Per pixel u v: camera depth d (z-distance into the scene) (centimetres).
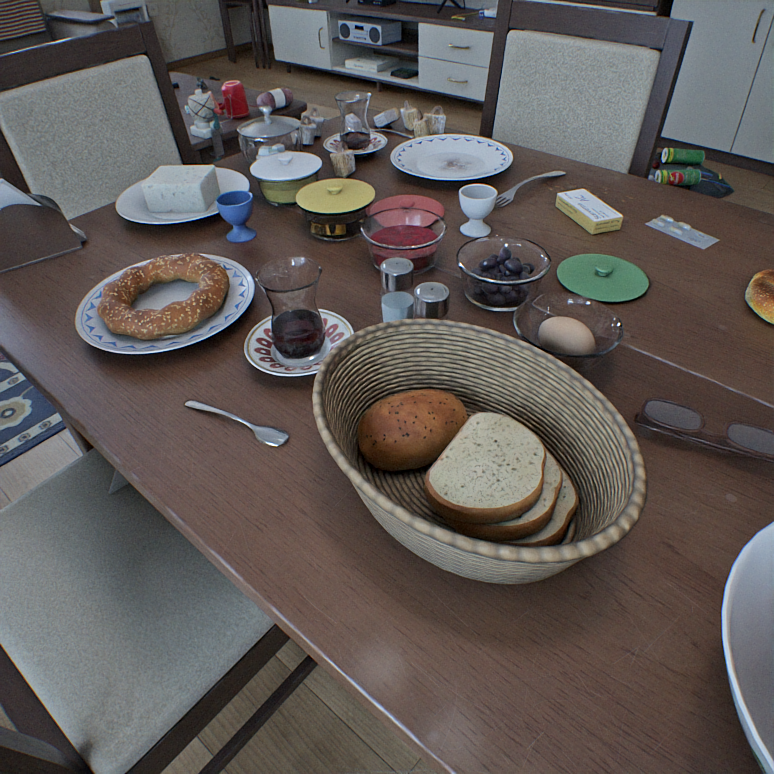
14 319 67.5
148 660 65.2
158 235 82.0
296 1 397.1
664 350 59.6
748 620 33.2
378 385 52.5
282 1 399.6
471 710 34.7
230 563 42.8
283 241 79.2
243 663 70.5
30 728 64.2
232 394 56.6
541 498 41.7
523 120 124.9
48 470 150.0
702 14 257.0
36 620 68.9
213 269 66.6
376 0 365.9
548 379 47.6
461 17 326.6
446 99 377.1
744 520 44.0
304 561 42.8
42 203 78.1
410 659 37.2
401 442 46.0
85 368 60.2
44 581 72.9
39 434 159.5
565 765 32.3
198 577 73.0
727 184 262.9
